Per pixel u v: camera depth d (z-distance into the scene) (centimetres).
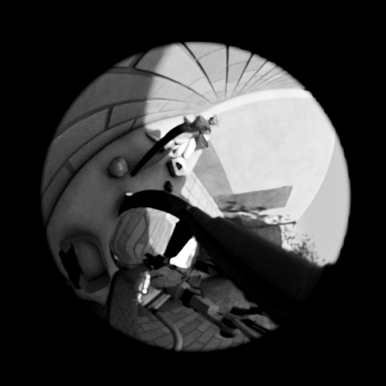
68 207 6.1
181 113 43.1
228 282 141.5
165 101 17.2
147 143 26.7
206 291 88.8
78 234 7.2
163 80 7.0
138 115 15.5
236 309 7.7
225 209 257.0
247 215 249.1
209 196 217.9
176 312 32.4
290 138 57.5
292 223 194.2
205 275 160.8
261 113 55.7
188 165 46.9
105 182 15.3
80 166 8.7
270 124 60.8
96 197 13.1
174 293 19.5
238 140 98.7
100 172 14.0
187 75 7.8
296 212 155.1
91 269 6.8
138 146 23.7
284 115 40.2
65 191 5.5
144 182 25.6
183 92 16.5
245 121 73.6
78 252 5.7
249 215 245.8
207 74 8.8
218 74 9.2
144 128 25.1
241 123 77.9
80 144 5.2
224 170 149.7
